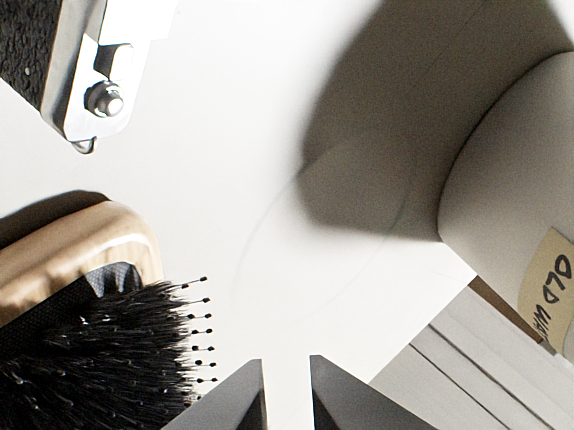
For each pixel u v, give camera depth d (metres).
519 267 0.388
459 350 1.785
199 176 0.278
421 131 0.358
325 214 0.343
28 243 0.237
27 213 0.237
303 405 0.428
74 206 0.248
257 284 0.337
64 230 0.241
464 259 0.419
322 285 0.373
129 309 0.249
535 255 0.380
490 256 0.397
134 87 0.187
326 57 0.288
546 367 1.776
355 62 0.300
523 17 0.362
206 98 0.260
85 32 0.170
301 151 0.308
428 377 1.719
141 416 0.275
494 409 1.748
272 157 0.298
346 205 0.350
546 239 0.376
